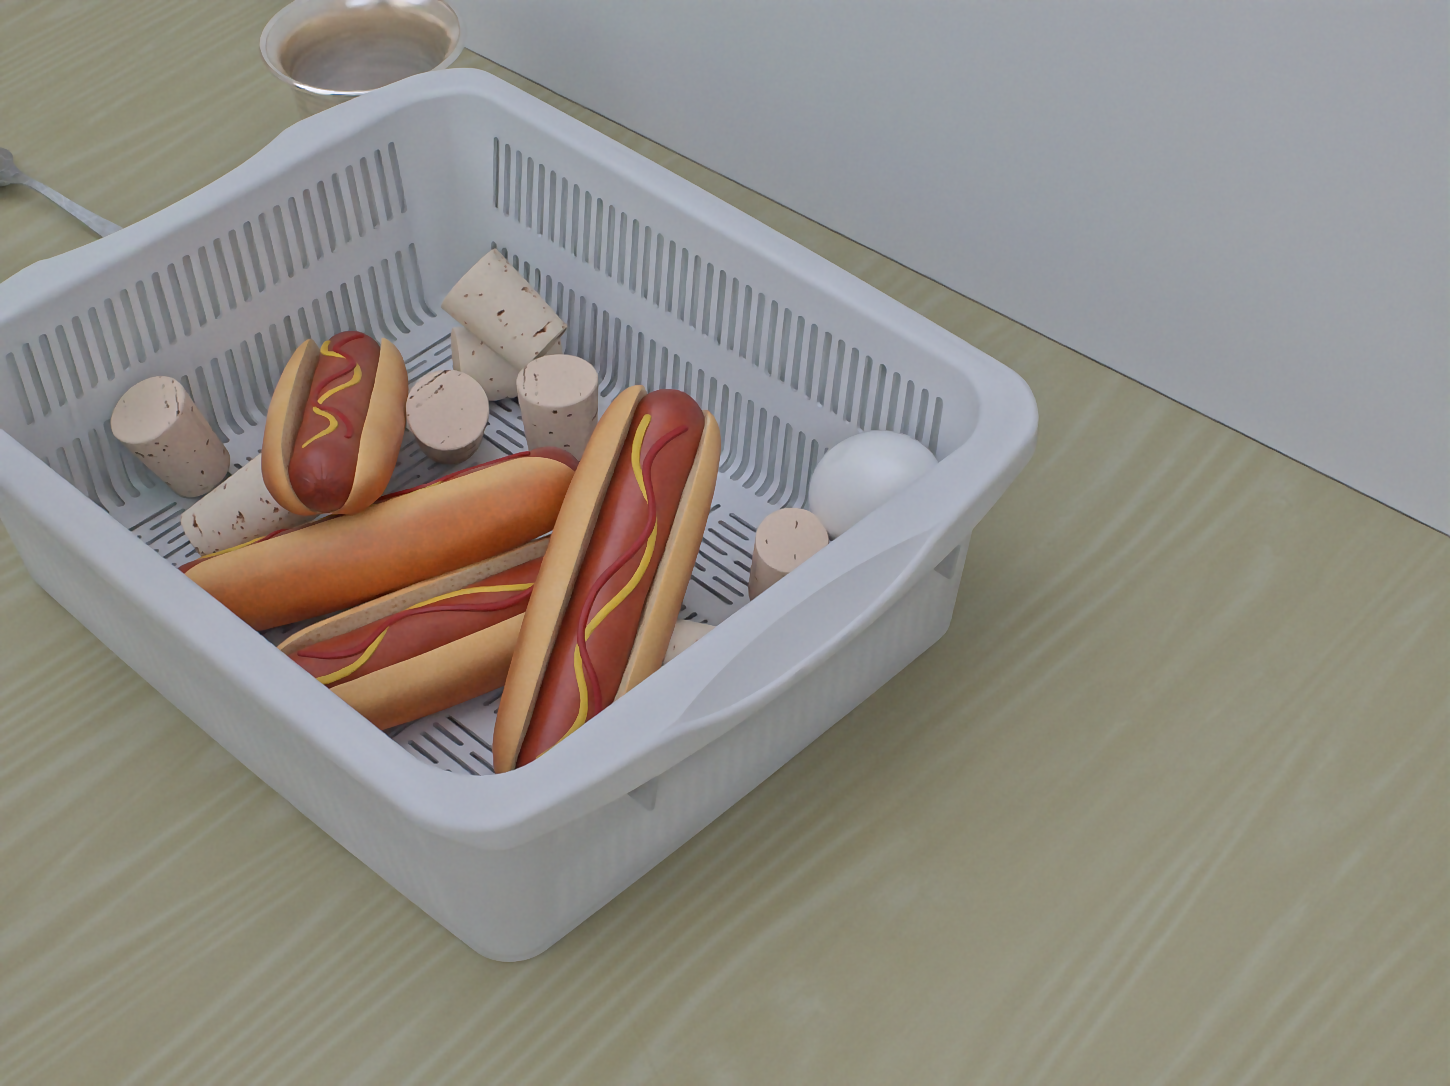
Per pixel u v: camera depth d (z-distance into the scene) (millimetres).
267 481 843
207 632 753
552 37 1108
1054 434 956
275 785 829
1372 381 895
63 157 1102
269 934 794
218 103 1129
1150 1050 755
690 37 1045
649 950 786
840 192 1034
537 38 1115
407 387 932
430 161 975
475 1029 767
